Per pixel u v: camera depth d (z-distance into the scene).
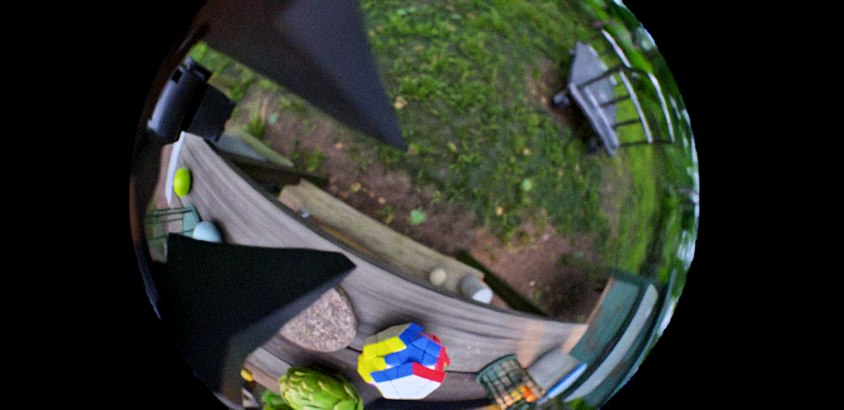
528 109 0.988
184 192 0.107
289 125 0.817
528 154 0.988
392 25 0.846
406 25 0.879
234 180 0.138
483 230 0.957
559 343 0.206
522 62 0.988
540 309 0.361
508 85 0.967
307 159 0.824
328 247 0.154
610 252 1.179
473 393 0.183
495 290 0.562
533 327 0.189
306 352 0.150
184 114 0.053
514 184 0.978
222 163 0.135
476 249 0.955
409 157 0.901
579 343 0.377
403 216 0.903
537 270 1.020
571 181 1.048
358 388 0.158
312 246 0.152
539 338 0.193
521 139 0.980
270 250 0.052
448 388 0.175
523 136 0.982
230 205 0.138
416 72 0.895
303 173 0.580
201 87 0.065
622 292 0.325
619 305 0.302
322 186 0.833
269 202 0.147
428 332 0.168
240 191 0.140
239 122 0.756
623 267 1.256
